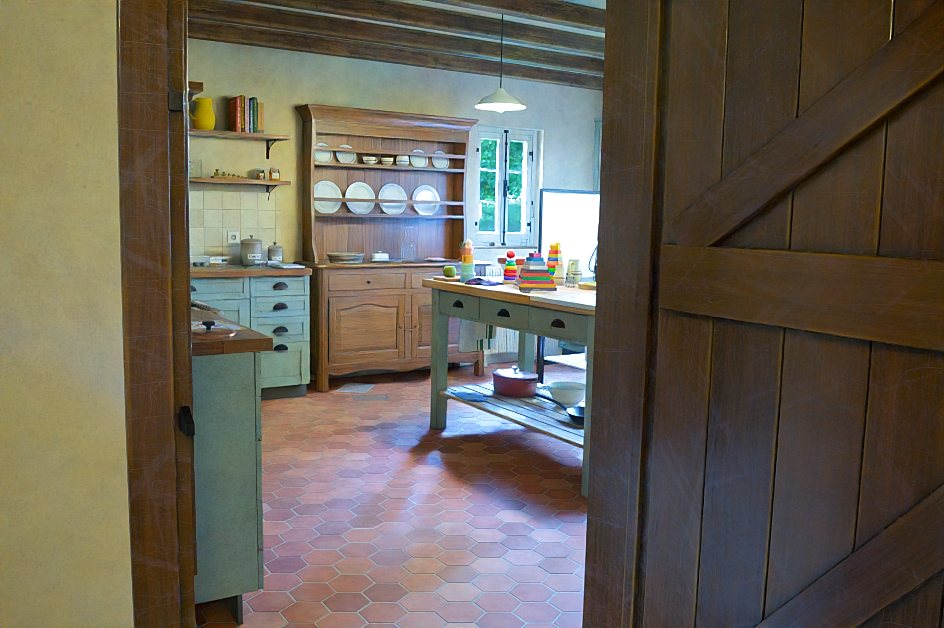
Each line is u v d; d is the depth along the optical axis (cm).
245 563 253.5
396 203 652.5
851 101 115.0
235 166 584.7
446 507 363.6
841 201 119.5
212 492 245.5
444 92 669.1
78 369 102.5
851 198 118.1
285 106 599.4
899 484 113.3
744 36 133.4
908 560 110.2
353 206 632.4
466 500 373.3
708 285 139.8
